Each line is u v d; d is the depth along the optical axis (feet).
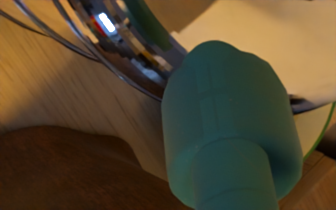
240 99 0.344
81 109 1.064
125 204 0.701
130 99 1.112
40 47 0.995
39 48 0.995
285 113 0.354
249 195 0.305
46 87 1.019
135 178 0.792
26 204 0.760
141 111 1.131
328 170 1.880
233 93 0.347
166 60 0.453
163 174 1.196
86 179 0.783
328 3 0.520
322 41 0.528
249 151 0.323
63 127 1.034
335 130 1.937
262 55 0.496
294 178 0.355
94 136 1.061
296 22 0.506
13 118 1.002
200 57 0.369
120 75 0.491
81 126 1.072
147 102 1.133
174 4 0.439
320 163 1.915
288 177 0.352
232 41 0.476
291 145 0.340
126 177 0.791
